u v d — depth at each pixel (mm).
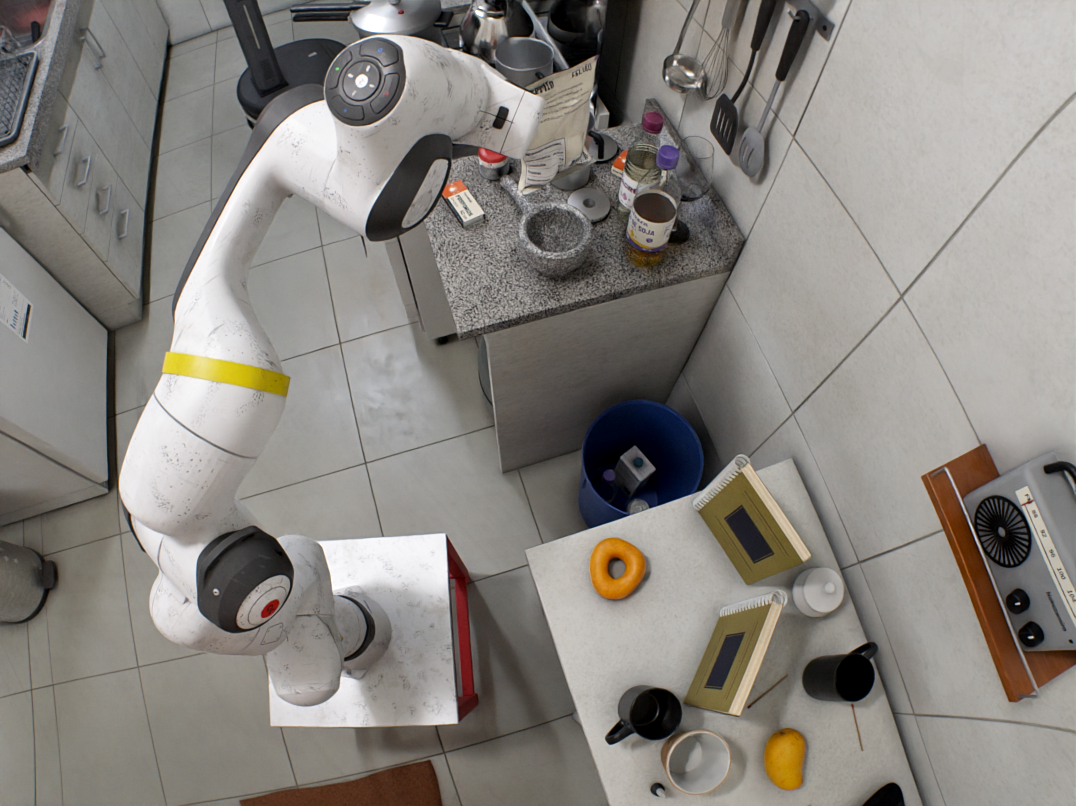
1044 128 437
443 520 1820
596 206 1167
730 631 897
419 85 415
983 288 577
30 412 1380
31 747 1469
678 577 1029
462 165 1229
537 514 1831
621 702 909
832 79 703
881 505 884
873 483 894
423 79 417
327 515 1818
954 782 770
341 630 897
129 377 1998
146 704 1554
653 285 1127
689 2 955
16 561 1551
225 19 2859
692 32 990
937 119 558
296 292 2140
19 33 1792
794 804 863
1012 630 510
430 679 1116
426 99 430
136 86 2212
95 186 1743
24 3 1726
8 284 1373
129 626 1648
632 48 1243
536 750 1558
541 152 781
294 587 761
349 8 1267
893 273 727
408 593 1182
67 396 1593
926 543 786
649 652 978
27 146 1314
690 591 1019
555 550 1047
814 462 1061
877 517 901
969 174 543
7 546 1556
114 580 1705
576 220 1075
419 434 1928
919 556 807
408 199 483
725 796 875
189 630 561
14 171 1327
